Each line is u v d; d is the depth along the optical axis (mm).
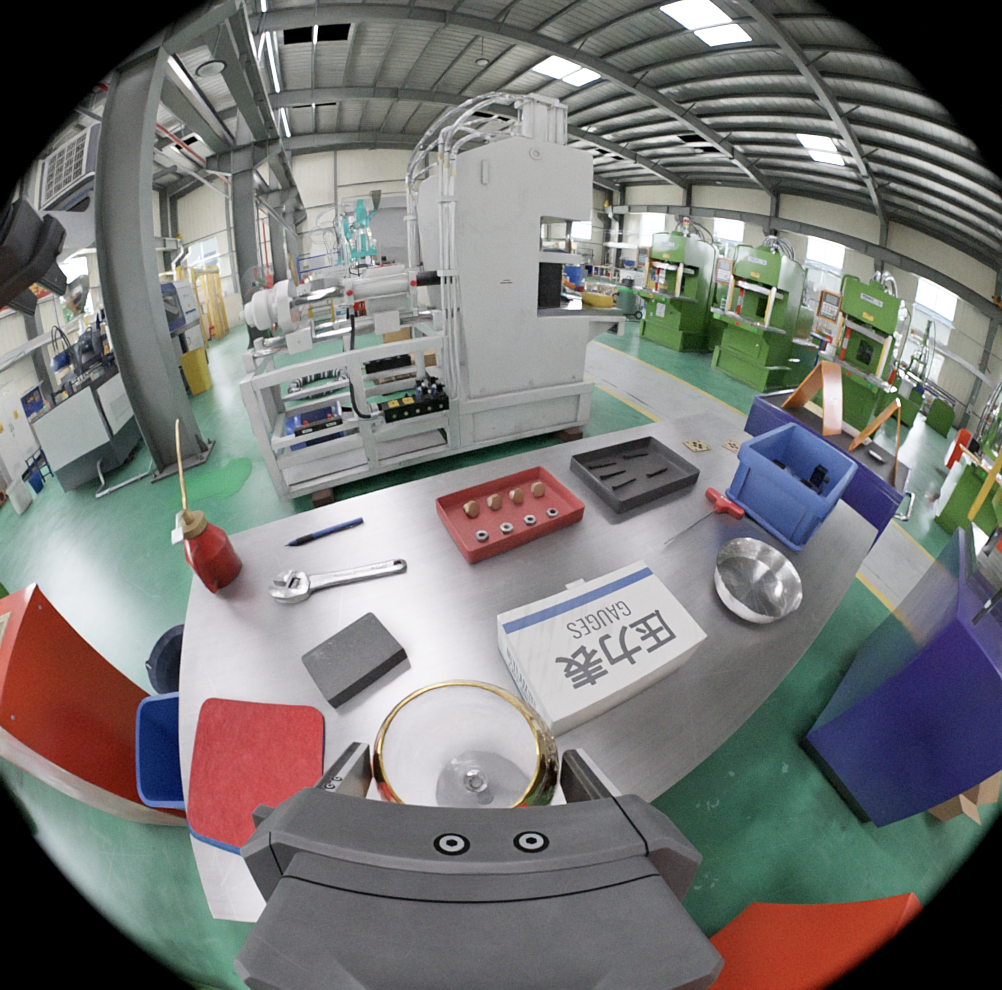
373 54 3727
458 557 506
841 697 755
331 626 403
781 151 5466
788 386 3994
